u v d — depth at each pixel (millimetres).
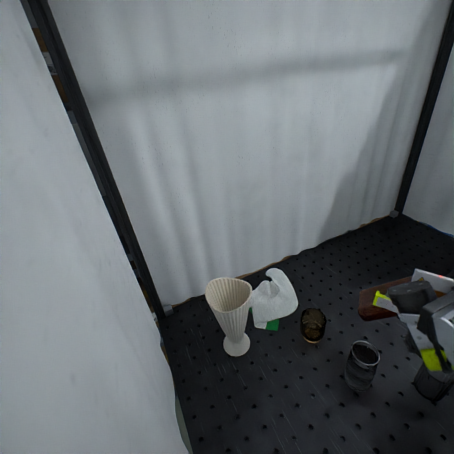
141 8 548
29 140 241
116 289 426
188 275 945
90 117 564
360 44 823
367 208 1259
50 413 122
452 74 982
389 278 987
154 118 655
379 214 1328
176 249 872
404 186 1251
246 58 682
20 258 156
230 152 796
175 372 765
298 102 814
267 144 842
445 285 426
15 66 287
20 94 259
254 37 671
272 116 804
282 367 746
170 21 579
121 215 700
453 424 607
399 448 572
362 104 934
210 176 801
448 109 1031
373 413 634
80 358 193
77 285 227
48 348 148
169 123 679
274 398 680
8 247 148
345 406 649
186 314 939
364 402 653
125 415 250
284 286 997
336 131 943
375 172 1157
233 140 781
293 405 663
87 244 329
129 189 715
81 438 142
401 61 925
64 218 262
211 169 793
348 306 899
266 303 931
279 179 924
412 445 574
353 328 827
